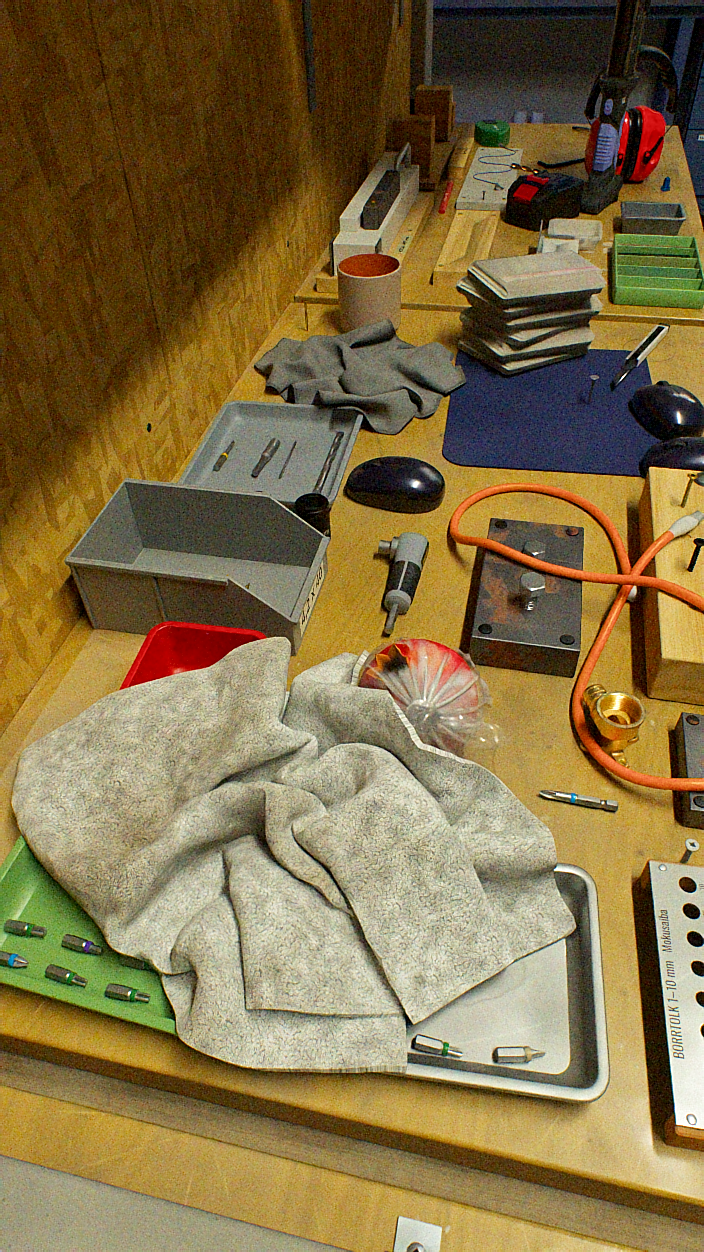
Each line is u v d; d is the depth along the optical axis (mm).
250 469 799
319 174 1156
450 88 1549
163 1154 385
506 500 753
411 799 433
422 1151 407
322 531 700
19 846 479
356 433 806
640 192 1376
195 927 417
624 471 776
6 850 505
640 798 517
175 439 796
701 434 806
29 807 488
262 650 529
